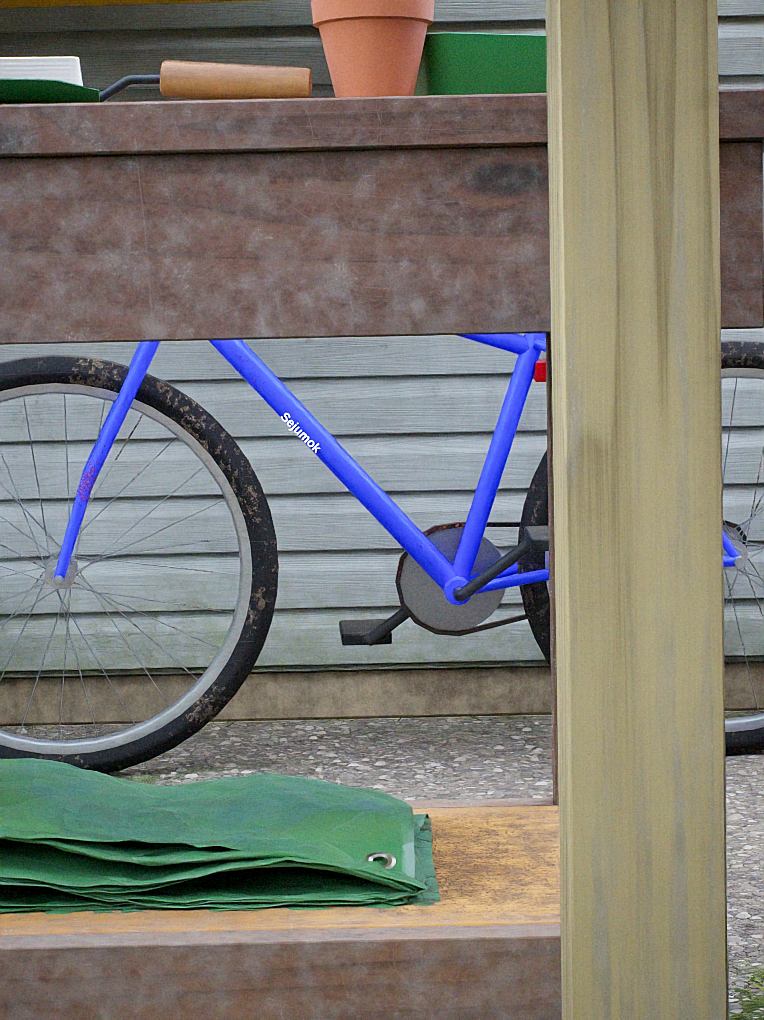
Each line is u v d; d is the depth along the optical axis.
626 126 1.280
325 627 4.020
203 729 3.976
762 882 2.800
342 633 3.636
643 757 1.307
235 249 1.708
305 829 1.926
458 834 2.106
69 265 1.709
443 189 1.704
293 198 1.705
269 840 1.894
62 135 1.693
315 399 3.989
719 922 1.314
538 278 1.709
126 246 1.708
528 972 1.749
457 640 4.021
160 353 3.983
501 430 3.485
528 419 3.991
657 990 1.317
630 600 1.300
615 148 1.281
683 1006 1.318
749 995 2.329
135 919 1.823
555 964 1.749
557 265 1.316
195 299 1.711
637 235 1.285
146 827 1.947
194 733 3.556
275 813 1.986
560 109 1.280
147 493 4.001
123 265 1.709
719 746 1.306
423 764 3.610
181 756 3.724
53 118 1.692
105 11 3.938
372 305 1.711
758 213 1.706
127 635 4.020
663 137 1.280
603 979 1.317
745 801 3.278
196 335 1.713
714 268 1.286
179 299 1.711
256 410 3.990
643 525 1.297
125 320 1.712
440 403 3.989
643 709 1.305
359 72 1.721
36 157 1.704
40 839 1.848
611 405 1.292
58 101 1.734
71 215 1.706
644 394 1.291
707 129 1.280
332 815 1.964
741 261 1.708
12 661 4.024
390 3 1.704
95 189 1.705
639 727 1.306
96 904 1.850
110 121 1.692
